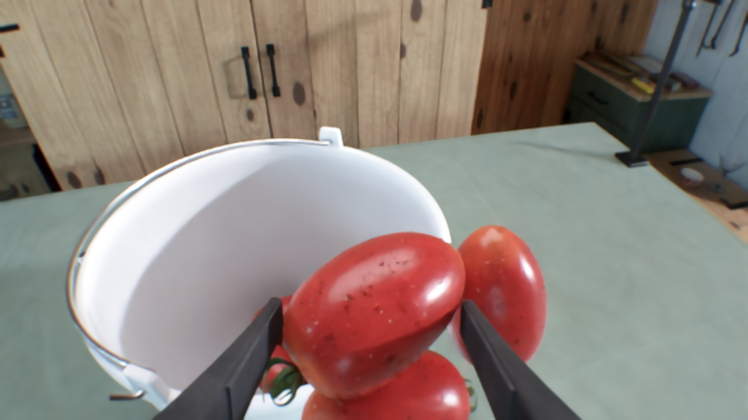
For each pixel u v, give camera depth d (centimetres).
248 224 50.7
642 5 182.8
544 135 107.0
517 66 188.8
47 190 164.6
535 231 77.5
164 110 99.9
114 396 22.3
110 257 35.1
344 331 13.3
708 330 58.9
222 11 89.5
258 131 109.9
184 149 107.7
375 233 49.0
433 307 14.4
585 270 69.5
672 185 89.7
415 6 99.3
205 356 52.0
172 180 41.7
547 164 95.9
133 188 39.5
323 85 106.5
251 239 52.0
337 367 13.3
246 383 11.2
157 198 40.8
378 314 13.6
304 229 53.0
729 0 148.9
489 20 171.7
